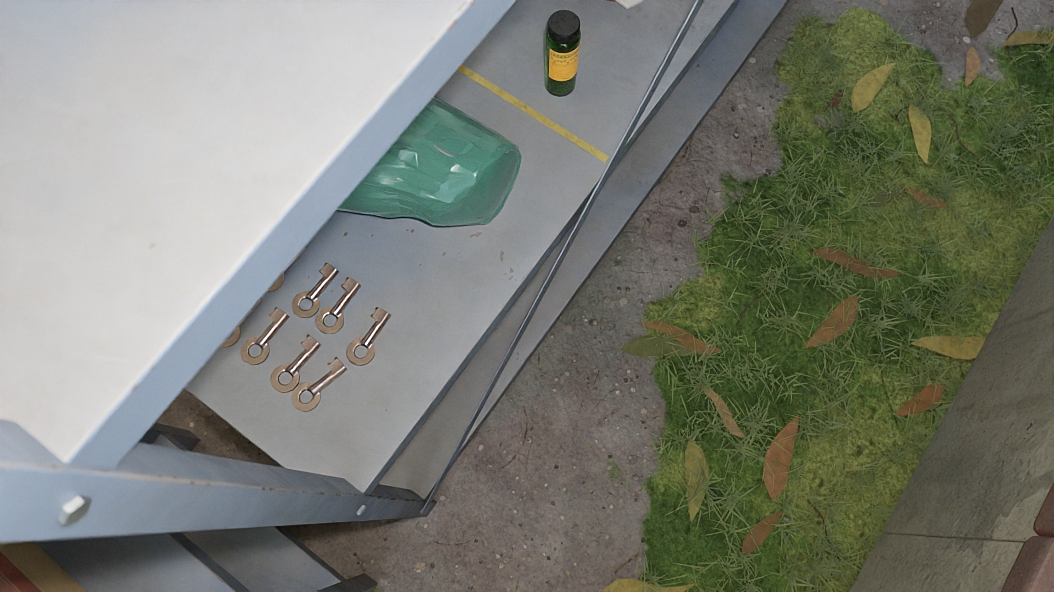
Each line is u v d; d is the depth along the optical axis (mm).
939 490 1031
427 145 624
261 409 662
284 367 667
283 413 661
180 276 247
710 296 1235
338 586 935
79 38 276
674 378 1183
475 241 709
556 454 1158
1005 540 825
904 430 1166
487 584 1101
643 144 1174
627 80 762
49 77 271
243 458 1159
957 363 1198
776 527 1123
